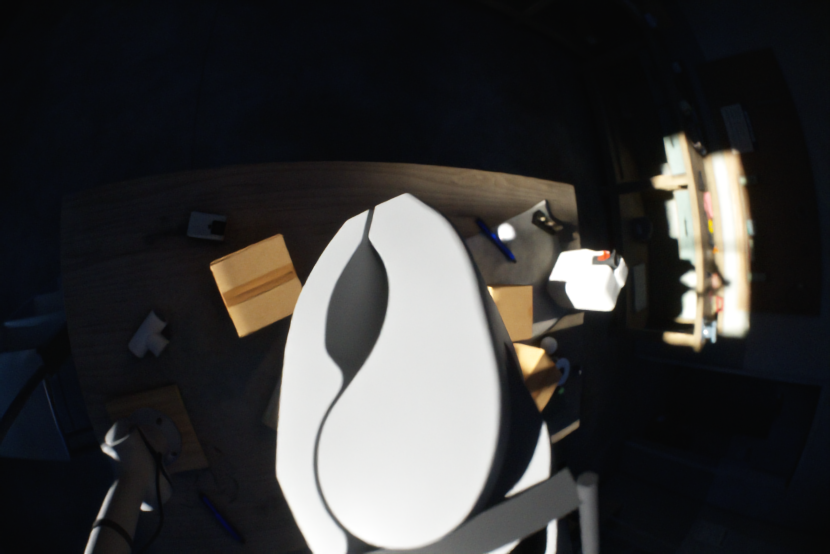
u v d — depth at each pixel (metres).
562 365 0.762
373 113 1.419
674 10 1.445
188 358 0.414
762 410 2.218
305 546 0.499
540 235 0.749
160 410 0.375
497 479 0.061
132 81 0.838
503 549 0.053
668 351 2.390
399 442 0.064
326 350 0.087
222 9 0.982
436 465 0.058
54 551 0.486
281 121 1.219
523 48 1.922
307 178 0.494
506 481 0.061
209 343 0.431
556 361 0.767
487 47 1.751
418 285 0.084
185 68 0.963
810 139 0.801
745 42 0.988
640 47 1.586
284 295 0.390
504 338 0.094
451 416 0.062
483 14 1.739
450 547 0.052
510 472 0.062
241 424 0.454
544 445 0.062
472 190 0.649
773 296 1.387
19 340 0.358
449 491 0.054
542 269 0.756
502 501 0.059
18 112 0.460
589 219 2.254
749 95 1.188
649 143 2.261
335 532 0.057
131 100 0.857
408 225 0.105
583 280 0.639
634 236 2.334
